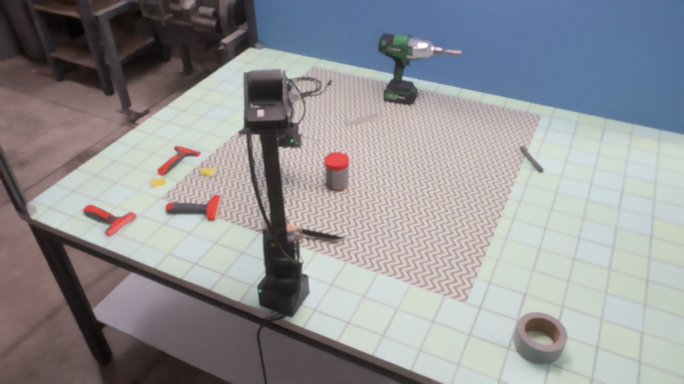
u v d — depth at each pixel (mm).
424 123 2016
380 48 2010
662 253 1494
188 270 1468
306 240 1549
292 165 1826
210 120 2053
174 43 3374
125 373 2121
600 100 1999
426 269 1458
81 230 1594
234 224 1606
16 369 2139
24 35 4181
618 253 1496
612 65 1912
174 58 4236
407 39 1983
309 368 1855
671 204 1650
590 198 1677
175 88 3883
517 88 2113
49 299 2410
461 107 2101
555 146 1894
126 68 4136
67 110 3668
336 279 1437
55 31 4264
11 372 2129
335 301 1380
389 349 1269
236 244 1542
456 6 2035
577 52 1939
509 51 2044
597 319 1326
